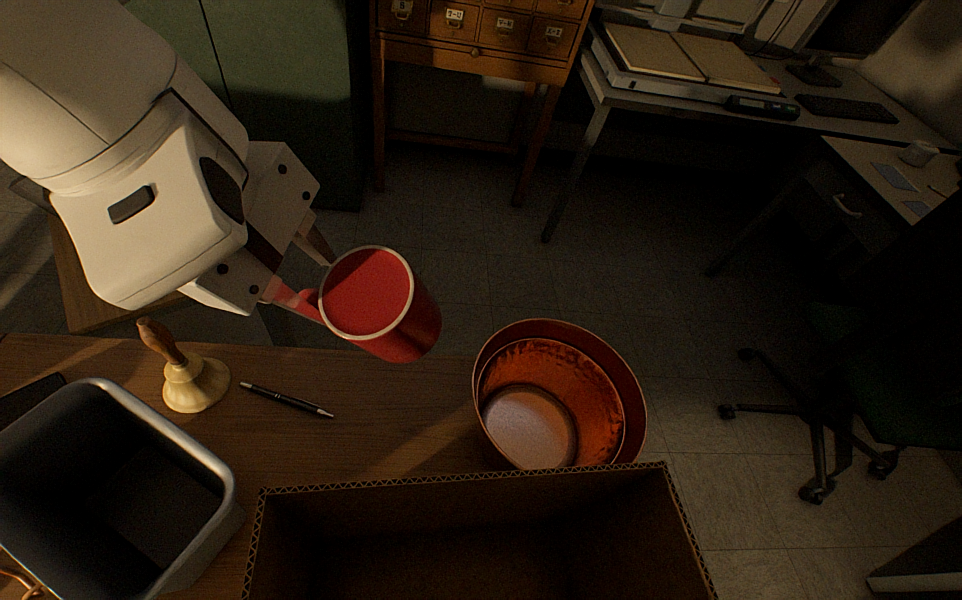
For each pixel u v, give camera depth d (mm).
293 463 515
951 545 1409
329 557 459
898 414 1127
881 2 1633
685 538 296
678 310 1880
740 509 1368
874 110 1682
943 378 966
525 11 1427
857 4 1619
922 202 1299
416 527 451
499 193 2194
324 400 570
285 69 1390
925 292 1013
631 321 1794
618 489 380
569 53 1554
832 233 2032
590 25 1680
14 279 1450
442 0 1391
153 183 172
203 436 517
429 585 458
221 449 512
